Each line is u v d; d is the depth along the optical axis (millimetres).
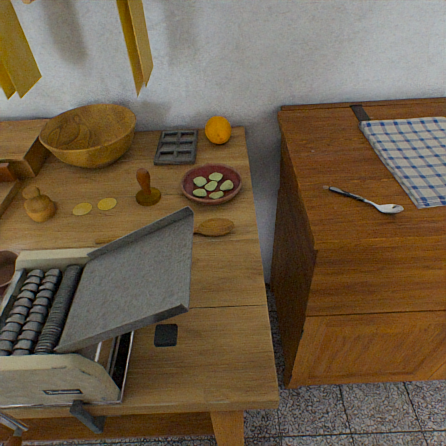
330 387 1308
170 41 883
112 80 949
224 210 782
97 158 841
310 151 832
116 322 397
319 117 950
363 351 1029
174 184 860
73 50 892
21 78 746
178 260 408
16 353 428
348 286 774
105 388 448
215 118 948
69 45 884
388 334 954
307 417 1238
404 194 705
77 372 408
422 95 1004
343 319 886
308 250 758
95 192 851
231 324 578
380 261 705
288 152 843
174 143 985
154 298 388
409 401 1260
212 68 935
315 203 697
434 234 623
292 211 937
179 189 845
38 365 402
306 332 931
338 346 1001
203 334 567
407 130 869
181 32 869
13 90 763
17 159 853
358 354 1043
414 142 830
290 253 1049
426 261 709
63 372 407
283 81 965
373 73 954
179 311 350
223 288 630
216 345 552
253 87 975
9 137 925
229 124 961
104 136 995
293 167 791
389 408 1246
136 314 387
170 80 954
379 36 887
